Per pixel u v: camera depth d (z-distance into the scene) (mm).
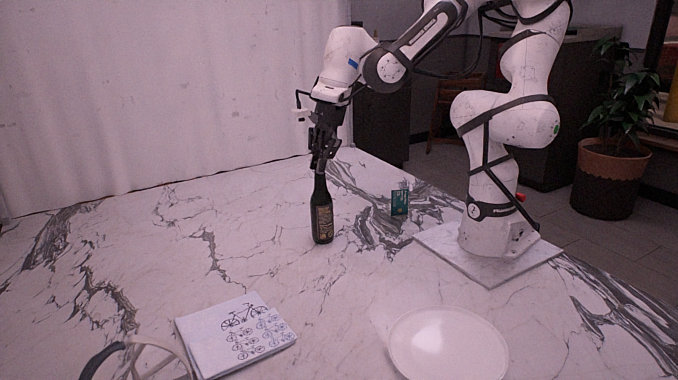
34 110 1259
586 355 766
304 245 1139
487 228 1030
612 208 2668
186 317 867
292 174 1600
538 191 3155
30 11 1184
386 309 898
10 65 1194
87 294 966
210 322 856
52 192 1356
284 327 829
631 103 2473
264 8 1521
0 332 855
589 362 751
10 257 1116
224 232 1213
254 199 1409
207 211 1337
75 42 1259
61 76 1272
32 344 824
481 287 956
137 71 1380
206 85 1514
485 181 992
